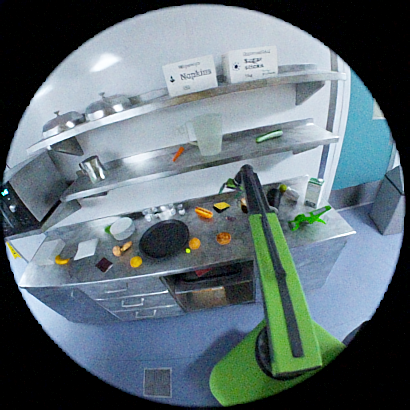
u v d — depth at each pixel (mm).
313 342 305
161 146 1122
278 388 345
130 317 1442
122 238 1248
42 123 940
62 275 1091
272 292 407
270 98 990
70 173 1171
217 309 1593
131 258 1107
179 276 1367
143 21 703
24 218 830
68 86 845
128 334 1536
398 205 1451
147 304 1287
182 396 1085
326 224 1007
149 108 738
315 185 1034
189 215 1327
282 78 696
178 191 1342
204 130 1082
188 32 761
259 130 1087
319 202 1127
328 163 1684
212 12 703
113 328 1598
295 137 956
